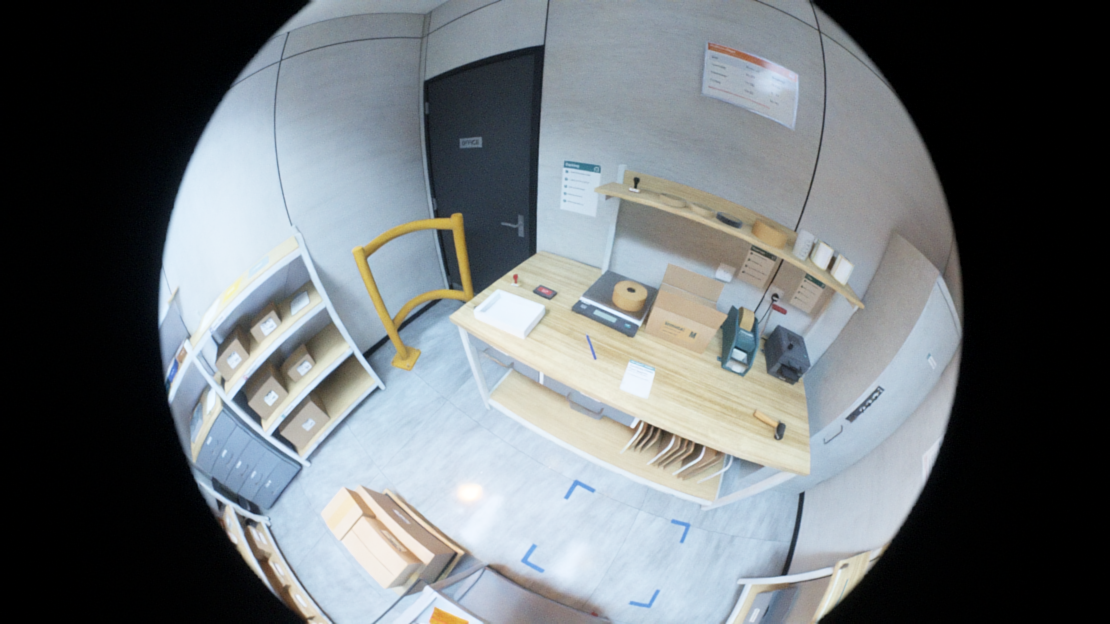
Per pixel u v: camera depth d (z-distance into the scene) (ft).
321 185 3.151
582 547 3.179
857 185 1.322
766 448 2.013
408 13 1.765
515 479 4.191
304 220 3.115
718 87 1.882
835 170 1.504
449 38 2.683
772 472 3.222
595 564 2.895
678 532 3.264
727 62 1.532
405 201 5.455
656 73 2.192
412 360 6.023
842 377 2.132
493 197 4.966
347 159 3.423
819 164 1.652
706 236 3.341
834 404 2.111
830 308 2.531
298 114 1.652
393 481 3.650
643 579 2.552
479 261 6.426
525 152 3.991
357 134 3.287
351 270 4.773
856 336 2.008
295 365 3.057
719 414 2.441
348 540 1.405
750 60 1.304
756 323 2.976
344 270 4.581
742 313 3.108
